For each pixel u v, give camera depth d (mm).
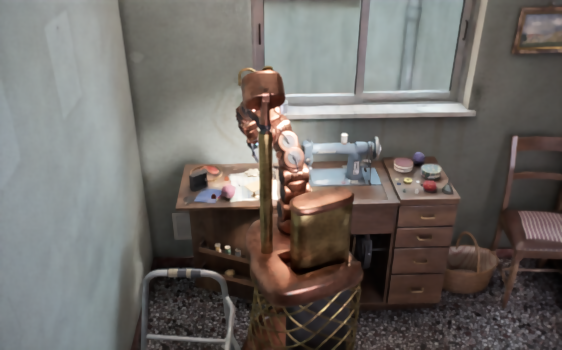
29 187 1618
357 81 3086
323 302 2243
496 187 3367
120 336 2627
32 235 1633
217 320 3106
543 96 3086
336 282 2105
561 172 3339
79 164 2072
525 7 2827
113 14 2617
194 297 3267
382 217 2840
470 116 3122
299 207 2014
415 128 3141
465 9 2960
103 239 2370
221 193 2778
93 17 2293
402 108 3107
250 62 2900
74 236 2001
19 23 1576
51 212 1785
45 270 1727
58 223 1845
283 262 2158
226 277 3029
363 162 2912
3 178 1456
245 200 2783
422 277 3025
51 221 1783
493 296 3295
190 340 2351
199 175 2834
